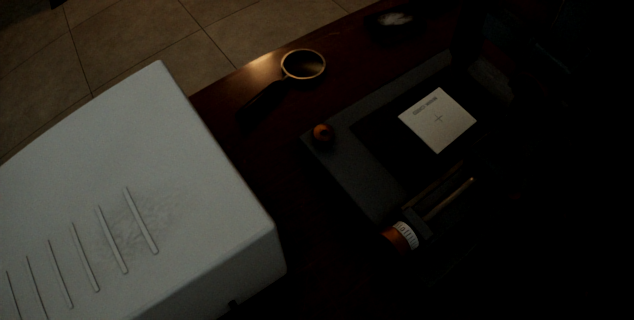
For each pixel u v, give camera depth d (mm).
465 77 466
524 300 364
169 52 1723
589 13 196
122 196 276
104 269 248
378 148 416
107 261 251
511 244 395
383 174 404
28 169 287
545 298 363
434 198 371
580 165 443
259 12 1844
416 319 360
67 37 1832
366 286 378
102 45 1775
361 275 384
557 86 244
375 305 369
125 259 253
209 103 487
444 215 363
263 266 312
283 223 411
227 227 266
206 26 1803
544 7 604
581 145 458
